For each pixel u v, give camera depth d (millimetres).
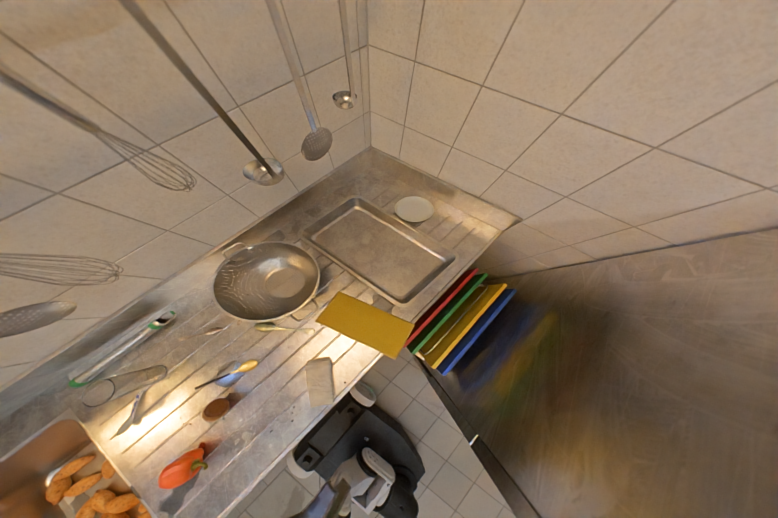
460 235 859
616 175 482
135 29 293
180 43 330
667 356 354
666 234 530
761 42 268
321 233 819
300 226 873
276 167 556
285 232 862
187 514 542
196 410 628
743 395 265
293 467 1093
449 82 514
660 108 361
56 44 263
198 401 637
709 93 321
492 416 516
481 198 797
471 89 500
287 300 726
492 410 530
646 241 575
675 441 276
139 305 654
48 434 637
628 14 303
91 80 300
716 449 249
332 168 838
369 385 1400
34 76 268
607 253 683
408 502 954
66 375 662
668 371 338
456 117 580
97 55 288
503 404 520
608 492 283
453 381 757
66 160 340
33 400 636
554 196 617
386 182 964
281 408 630
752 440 236
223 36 357
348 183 961
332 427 1163
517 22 369
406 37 485
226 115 348
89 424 614
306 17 416
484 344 802
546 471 351
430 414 1339
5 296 418
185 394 643
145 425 613
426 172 838
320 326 721
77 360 647
